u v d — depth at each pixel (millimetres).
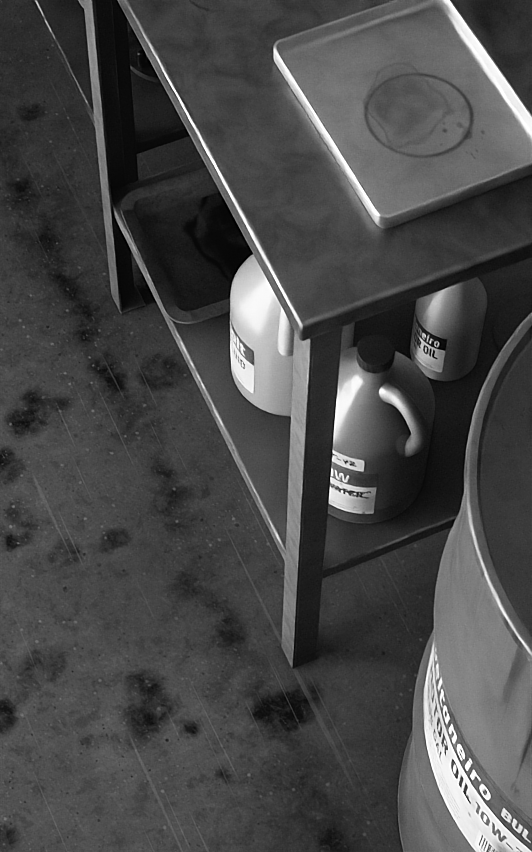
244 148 1985
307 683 2623
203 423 2819
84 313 2909
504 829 2030
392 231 1936
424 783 2233
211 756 2570
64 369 2860
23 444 2798
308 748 2577
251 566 2708
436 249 1926
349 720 2597
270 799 2541
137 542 2723
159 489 2765
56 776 2552
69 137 3072
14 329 2893
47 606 2673
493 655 1802
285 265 1914
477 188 1945
